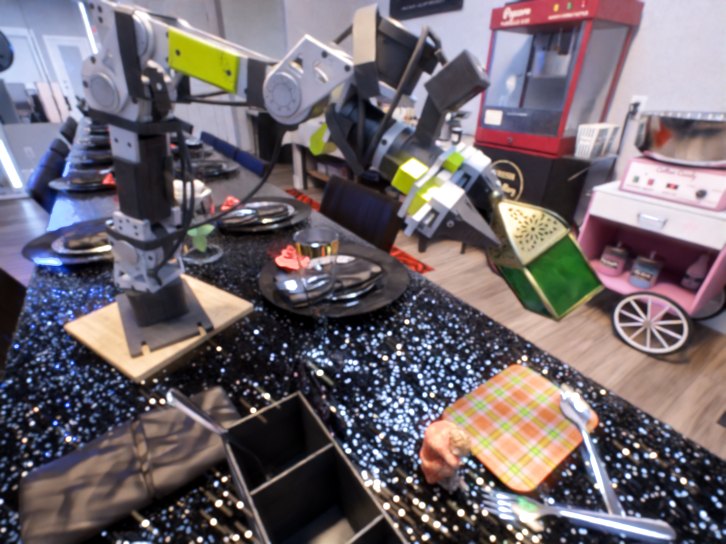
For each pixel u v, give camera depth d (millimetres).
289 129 401
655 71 1816
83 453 397
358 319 672
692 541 353
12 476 400
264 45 5024
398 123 377
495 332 641
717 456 433
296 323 658
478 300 2099
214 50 370
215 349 593
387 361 572
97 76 414
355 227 1290
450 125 2469
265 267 807
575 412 483
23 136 4053
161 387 518
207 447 407
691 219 1436
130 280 573
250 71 374
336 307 678
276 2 4890
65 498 352
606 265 1847
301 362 487
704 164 1386
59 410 480
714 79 1651
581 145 1845
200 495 385
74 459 390
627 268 1940
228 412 449
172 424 433
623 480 406
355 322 664
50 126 4143
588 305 2068
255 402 497
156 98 431
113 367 553
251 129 5389
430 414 483
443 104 329
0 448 429
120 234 528
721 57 1614
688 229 1452
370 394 511
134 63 394
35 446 433
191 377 536
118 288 759
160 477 376
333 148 438
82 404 489
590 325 1897
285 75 359
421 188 344
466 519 368
